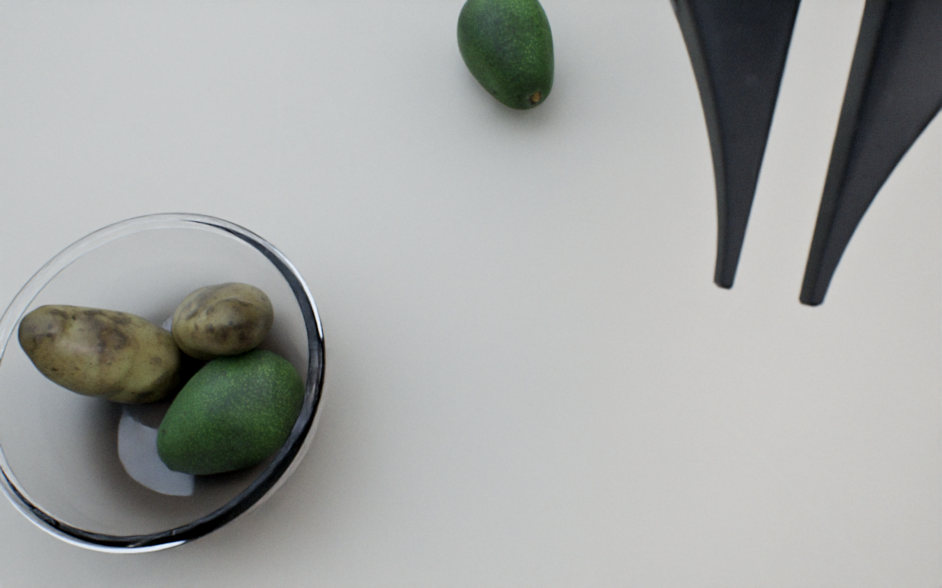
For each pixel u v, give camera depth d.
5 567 0.539
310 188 0.622
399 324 0.581
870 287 0.571
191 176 0.631
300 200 0.619
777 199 0.598
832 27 0.645
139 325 0.535
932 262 0.575
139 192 0.629
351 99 0.647
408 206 0.612
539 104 0.636
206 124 0.647
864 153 0.223
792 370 0.554
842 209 0.226
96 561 0.537
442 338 0.576
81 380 0.504
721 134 0.228
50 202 0.631
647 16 0.658
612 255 0.590
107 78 0.667
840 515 0.521
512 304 0.582
